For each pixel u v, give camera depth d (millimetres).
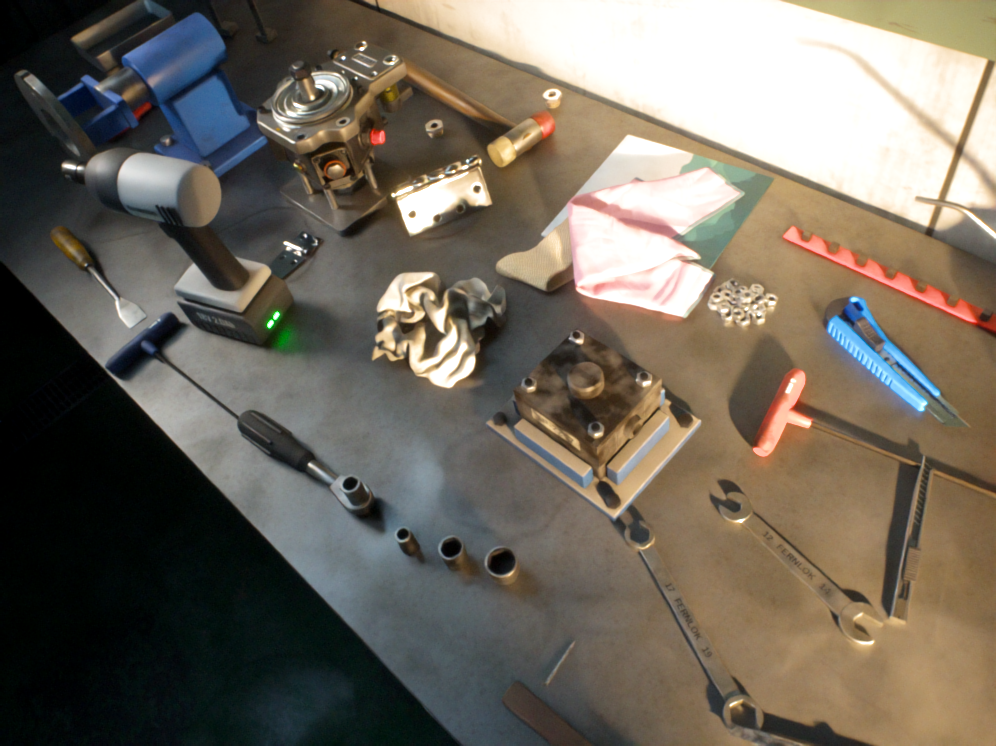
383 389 884
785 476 743
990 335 794
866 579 675
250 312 924
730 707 632
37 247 1141
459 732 658
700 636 664
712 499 741
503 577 702
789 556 692
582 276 905
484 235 1001
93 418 2071
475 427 833
